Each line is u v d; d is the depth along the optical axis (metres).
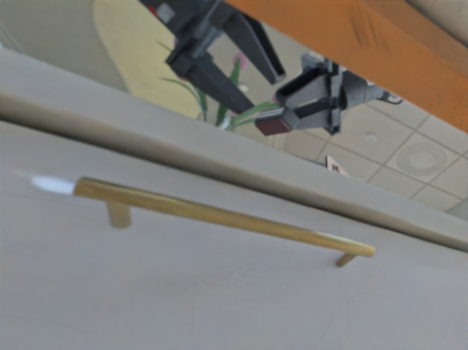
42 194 0.160
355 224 0.267
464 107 0.148
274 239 0.217
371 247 0.219
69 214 0.161
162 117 0.195
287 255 0.217
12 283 0.143
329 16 0.110
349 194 0.259
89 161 0.176
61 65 1.922
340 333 0.216
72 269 0.153
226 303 0.183
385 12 0.115
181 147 0.193
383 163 3.053
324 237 0.199
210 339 0.171
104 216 0.168
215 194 0.206
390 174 3.221
